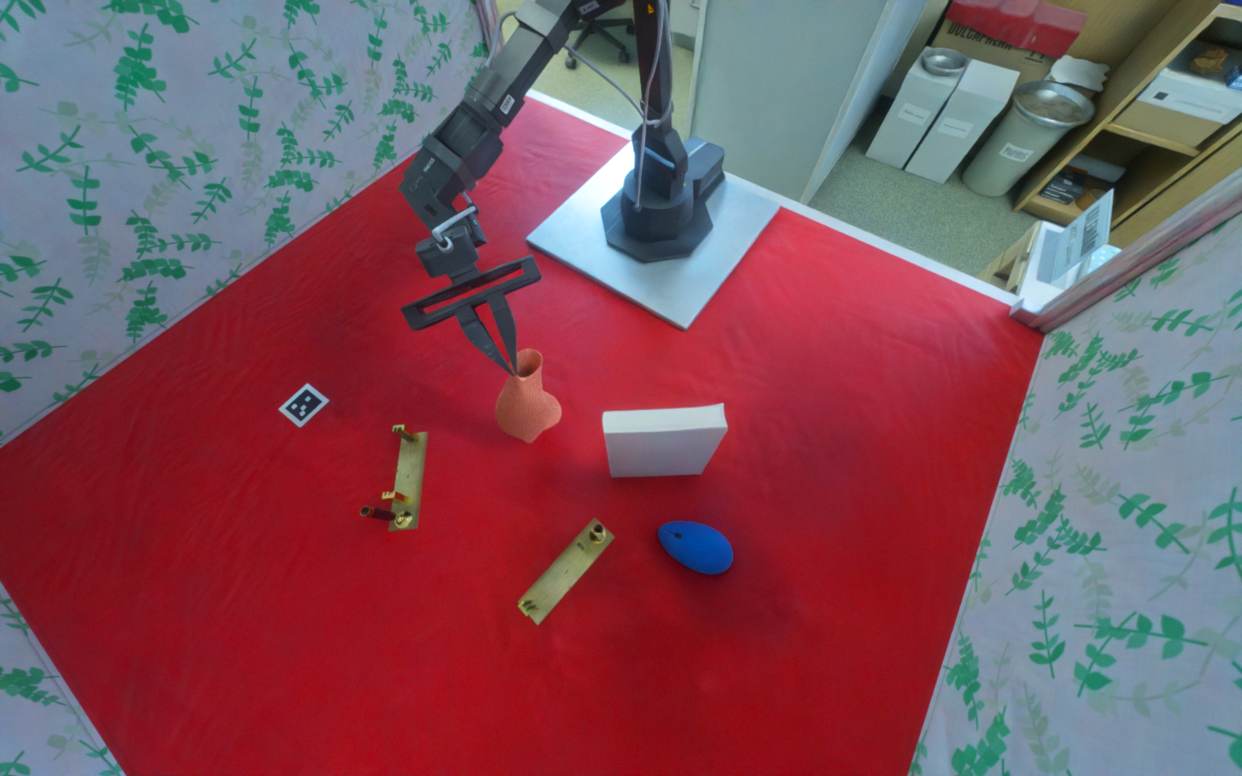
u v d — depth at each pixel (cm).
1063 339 65.1
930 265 78.0
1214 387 39.3
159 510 59.7
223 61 62.6
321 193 82.9
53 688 49.2
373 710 49.0
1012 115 167.1
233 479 61.5
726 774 46.0
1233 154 138.5
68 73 52.2
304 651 51.7
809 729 47.6
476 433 64.1
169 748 47.7
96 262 62.5
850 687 49.3
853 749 46.7
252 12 62.5
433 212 45.8
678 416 44.7
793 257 78.9
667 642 51.6
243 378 69.1
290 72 69.6
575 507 59.0
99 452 63.7
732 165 184.2
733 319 72.8
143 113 58.9
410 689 49.8
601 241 79.6
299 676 50.6
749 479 60.4
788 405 65.4
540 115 99.9
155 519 59.1
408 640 52.1
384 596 54.3
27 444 64.4
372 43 77.0
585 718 48.3
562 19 41.5
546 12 41.5
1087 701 34.1
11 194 53.3
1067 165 178.9
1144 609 34.1
